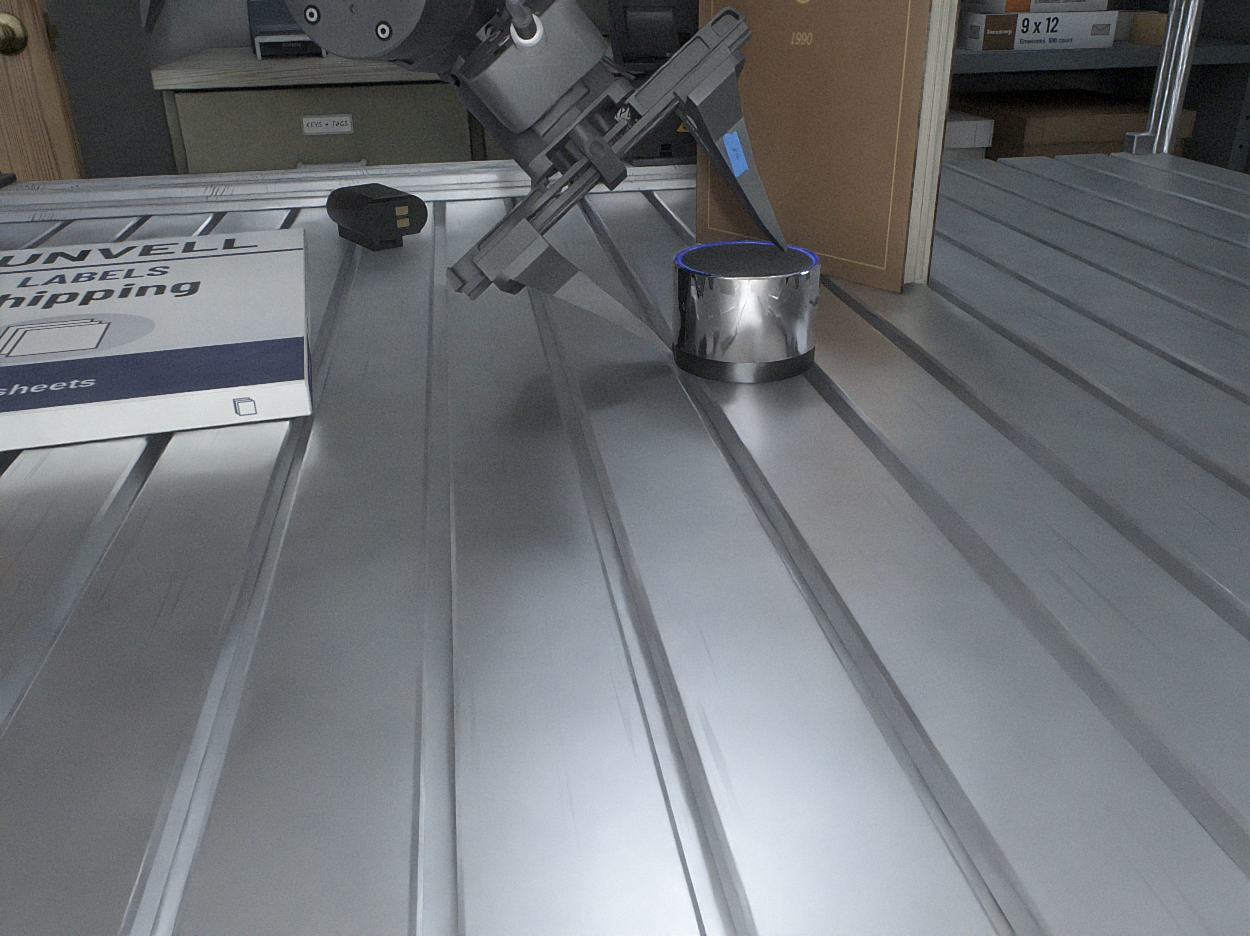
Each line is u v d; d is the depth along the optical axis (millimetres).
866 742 248
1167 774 247
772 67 597
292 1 392
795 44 580
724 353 453
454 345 512
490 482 376
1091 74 2313
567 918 204
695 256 471
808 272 446
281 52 1768
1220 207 755
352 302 581
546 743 250
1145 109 1958
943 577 313
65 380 432
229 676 295
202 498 369
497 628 293
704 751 246
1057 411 424
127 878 215
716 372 459
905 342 511
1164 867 212
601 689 268
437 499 391
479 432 416
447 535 366
